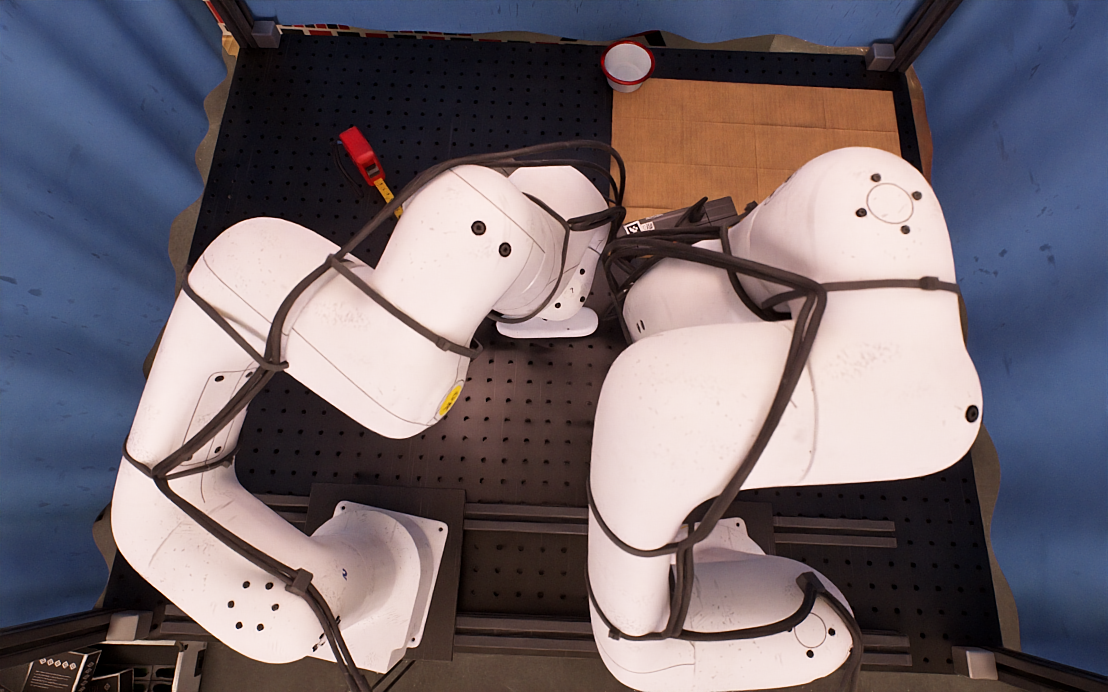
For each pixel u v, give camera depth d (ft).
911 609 2.155
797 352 0.799
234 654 4.178
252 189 2.661
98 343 2.169
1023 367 2.125
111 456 2.231
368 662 1.767
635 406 0.829
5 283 1.756
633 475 0.849
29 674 3.770
